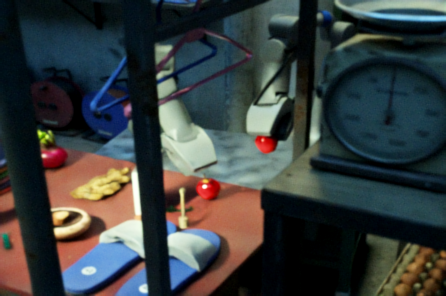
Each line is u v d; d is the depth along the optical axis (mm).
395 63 787
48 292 1002
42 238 954
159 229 991
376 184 865
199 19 954
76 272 1252
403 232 790
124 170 1648
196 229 1395
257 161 1970
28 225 940
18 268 1296
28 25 3212
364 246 2224
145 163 933
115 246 1336
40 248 961
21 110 855
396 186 859
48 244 965
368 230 812
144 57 852
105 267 1266
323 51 2530
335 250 1841
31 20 3189
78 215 1423
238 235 1403
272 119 1551
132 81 876
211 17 982
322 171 903
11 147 878
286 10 2336
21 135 870
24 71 840
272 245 898
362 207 808
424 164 843
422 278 1519
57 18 3108
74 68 3202
